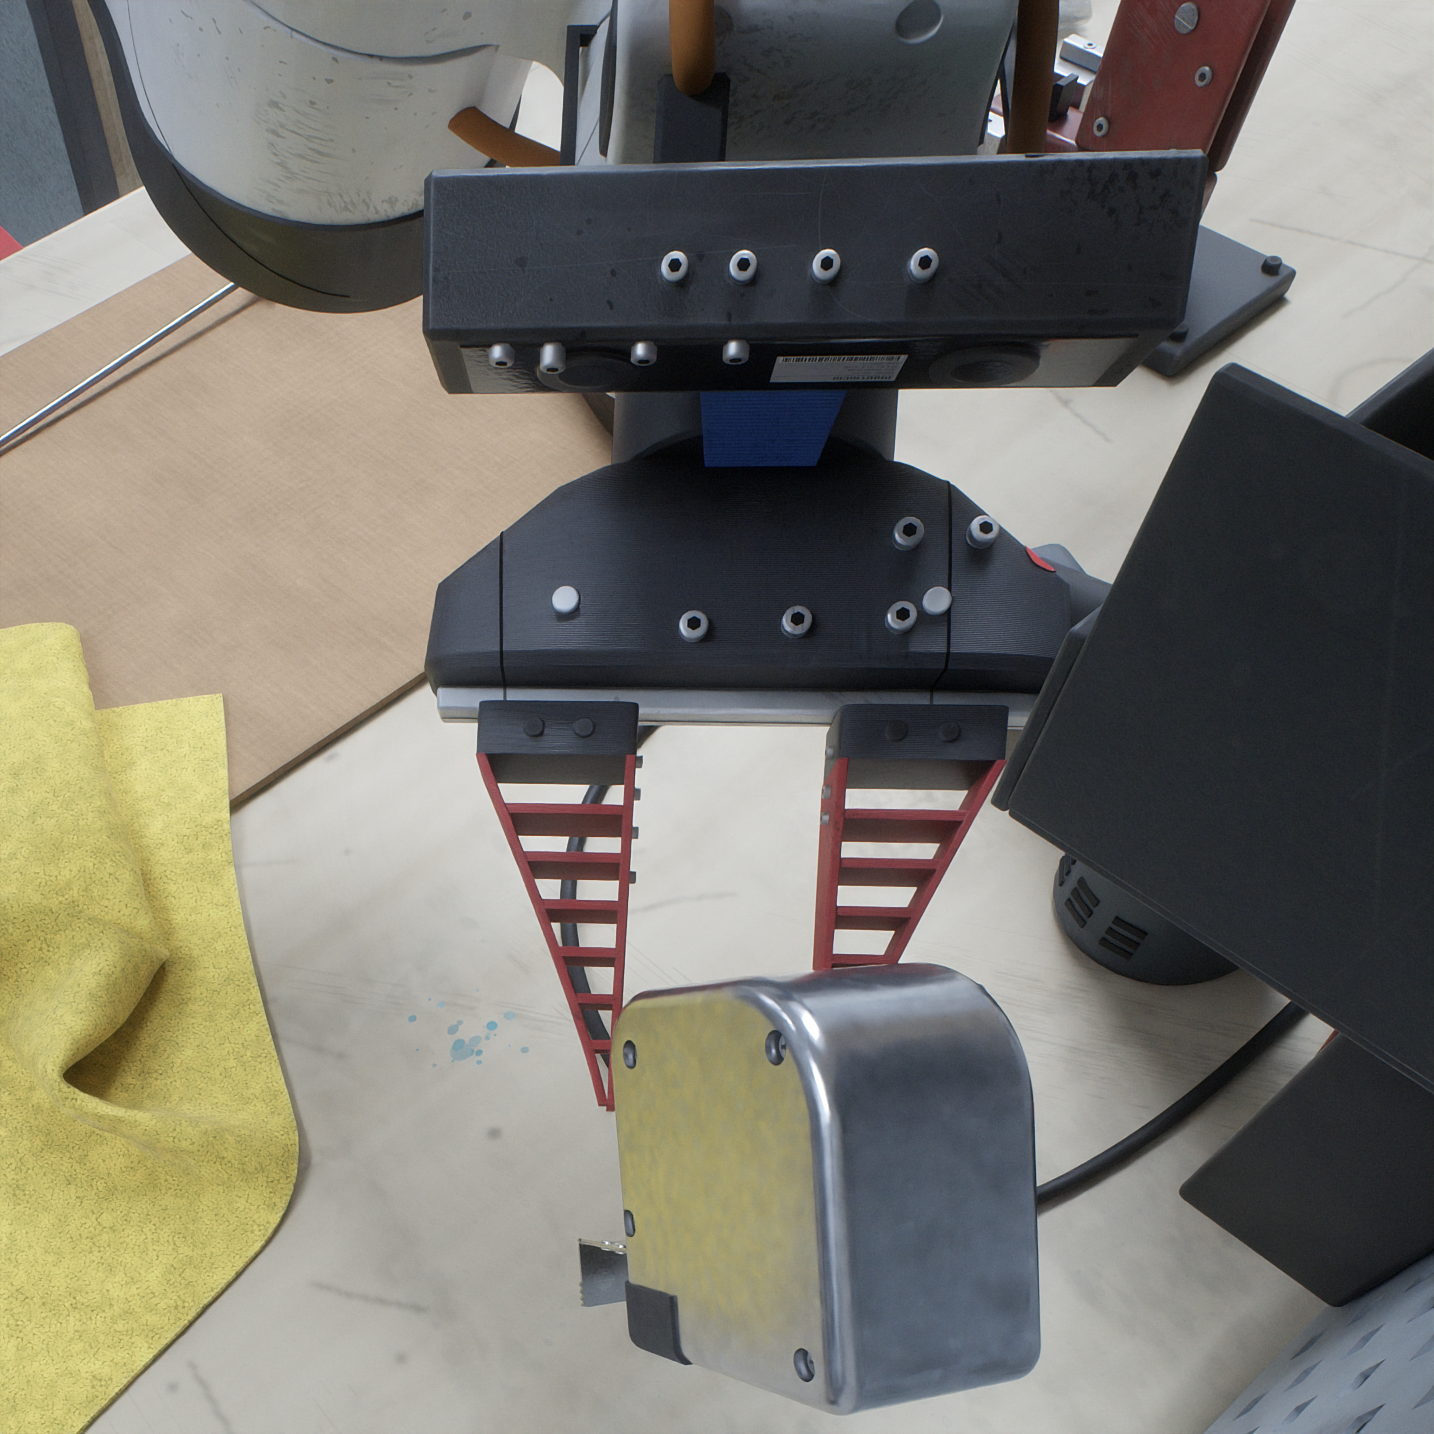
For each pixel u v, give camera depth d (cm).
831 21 22.2
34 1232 46.1
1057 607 28.6
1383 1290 33.4
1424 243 65.4
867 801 52.8
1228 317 61.9
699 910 50.9
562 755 30.2
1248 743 10.1
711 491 28.8
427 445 61.3
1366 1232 33.1
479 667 29.8
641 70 23.3
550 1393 43.5
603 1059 48.1
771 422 26.7
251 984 50.0
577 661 29.4
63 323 65.8
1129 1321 43.8
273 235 35.0
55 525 60.0
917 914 30.0
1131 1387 42.9
